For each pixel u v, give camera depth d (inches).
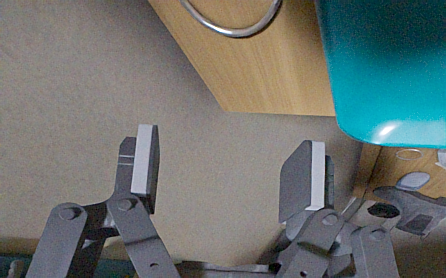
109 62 6.22
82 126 6.75
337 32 3.81
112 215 2.95
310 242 3.12
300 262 2.87
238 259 24.21
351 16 3.68
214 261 20.12
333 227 3.17
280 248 3.89
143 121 7.89
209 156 11.22
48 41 5.23
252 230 21.56
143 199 3.21
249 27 5.03
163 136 8.79
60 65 5.61
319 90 6.19
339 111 5.49
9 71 5.12
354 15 3.69
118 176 3.21
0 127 5.59
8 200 6.68
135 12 5.93
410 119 5.59
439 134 5.38
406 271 67.72
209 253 18.37
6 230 7.16
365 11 3.69
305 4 4.24
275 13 4.59
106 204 3.16
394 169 29.20
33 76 5.42
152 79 7.23
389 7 3.64
